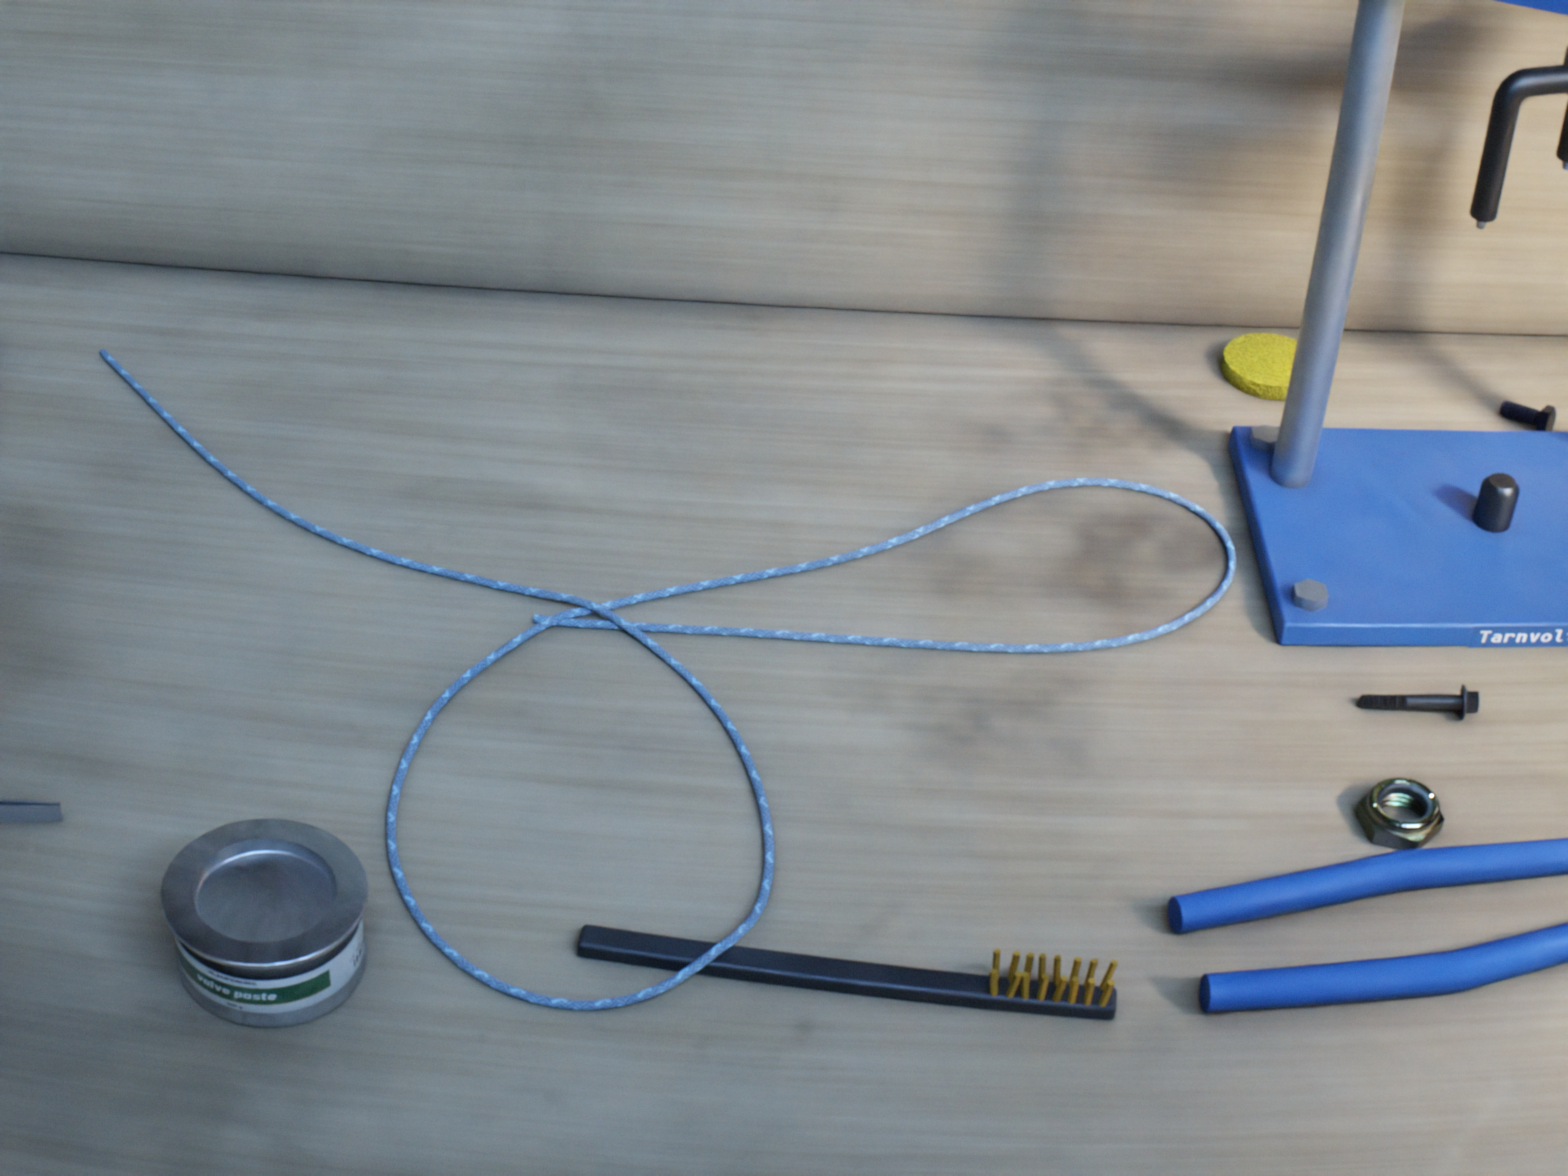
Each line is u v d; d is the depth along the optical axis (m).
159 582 0.843
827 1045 0.635
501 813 0.732
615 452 0.933
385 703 0.783
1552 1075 0.603
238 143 1.034
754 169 1.014
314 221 1.047
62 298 1.037
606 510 0.895
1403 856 0.682
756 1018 0.646
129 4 1.009
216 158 1.038
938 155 1.002
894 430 0.950
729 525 0.887
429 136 1.023
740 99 1.000
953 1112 0.609
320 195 1.041
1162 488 0.908
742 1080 0.622
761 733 0.771
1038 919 0.683
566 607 0.837
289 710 0.778
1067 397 0.973
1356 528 0.859
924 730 0.772
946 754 0.760
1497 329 1.014
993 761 0.756
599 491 0.907
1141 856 0.709
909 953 0.671
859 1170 0.589
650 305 1.044
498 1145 0.598
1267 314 1.021
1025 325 1.029
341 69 1.013
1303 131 0.980
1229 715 0.774
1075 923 0.681
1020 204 1.009
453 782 0.745
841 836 0.722
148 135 1.037
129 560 0.855
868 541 0.877
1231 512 0.891
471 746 0.763
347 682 0.793
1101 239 1.013
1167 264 1.015
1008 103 0.988
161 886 0.650
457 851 0.714
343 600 0.838
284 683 0.791
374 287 1.055
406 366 0.992
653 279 1.043
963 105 0.991
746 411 0.963
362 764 0.752
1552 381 0.977
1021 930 0.679
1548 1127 0.583
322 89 1.018
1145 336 1.020
